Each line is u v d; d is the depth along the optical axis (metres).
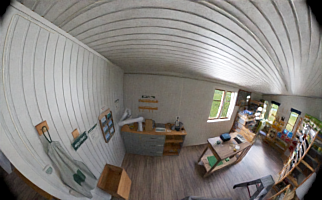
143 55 0.958
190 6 0.218
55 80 0.267
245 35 0.235
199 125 2.141
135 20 0.356
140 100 1.886
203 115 2.064
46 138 0.135
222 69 1.023
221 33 0.344
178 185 1.047
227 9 0.144
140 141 1.705
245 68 0.682
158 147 1.765
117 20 0.333
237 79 1.291
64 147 0.295
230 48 0.464
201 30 0.391
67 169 0.202
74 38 0.325
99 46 0.609
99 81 0.908
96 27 0.332
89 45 0.534
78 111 0.552
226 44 0.437
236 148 1.005
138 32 0.493
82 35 0.351
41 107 0.151
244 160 1.120
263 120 1.622
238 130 1.905
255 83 1.073
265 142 1.182
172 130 1.780
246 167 0.860
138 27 0.432
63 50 0.273
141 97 1.894
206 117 2.085
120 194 0.506
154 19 0.356
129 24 0.389
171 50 0.788
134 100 1.907
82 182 0.271
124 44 0.673
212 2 0.147
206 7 0.192
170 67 1.419
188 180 1.143
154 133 1.640
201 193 0.743
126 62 1.215
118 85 1.554
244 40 0.287
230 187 0.598
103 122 0.998
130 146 1.751
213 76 1.565
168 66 1.371
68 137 0.374
